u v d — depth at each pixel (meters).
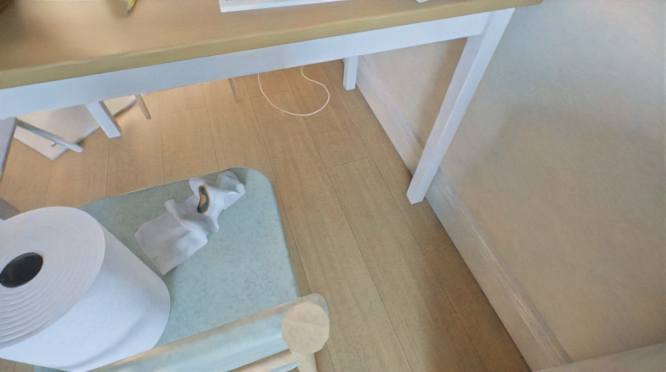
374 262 1.042
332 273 1.016
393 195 1.197
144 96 1.461
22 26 0.456
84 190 1.159
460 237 1.046
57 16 0.475
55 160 1.232
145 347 0.464
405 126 1.210
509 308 0.902
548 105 0.658
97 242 0.361
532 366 0.872
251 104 1.457
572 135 0.626
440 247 1.082
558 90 0.630
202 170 1.231
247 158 1.274
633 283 0.586
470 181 0.956
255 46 0.481
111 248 0.373
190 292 0.530
